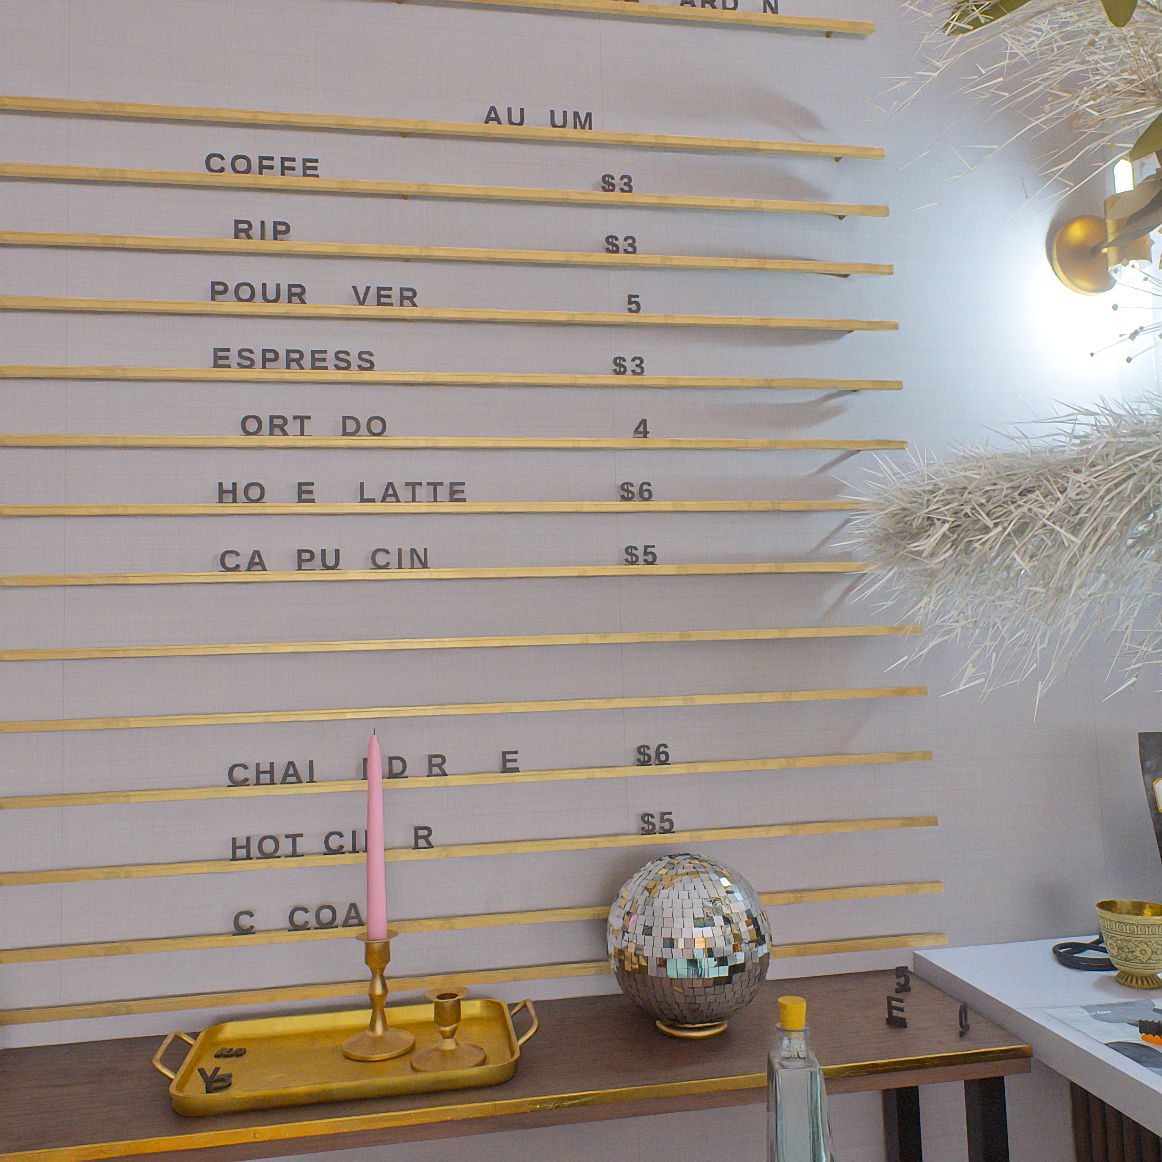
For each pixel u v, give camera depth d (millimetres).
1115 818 1401
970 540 624
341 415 1267
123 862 1180
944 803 1360
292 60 1294
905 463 1392
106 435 1191
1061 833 1385
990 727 1381
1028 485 619
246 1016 1189
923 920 1341
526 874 1258
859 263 1376
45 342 1214
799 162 1403
